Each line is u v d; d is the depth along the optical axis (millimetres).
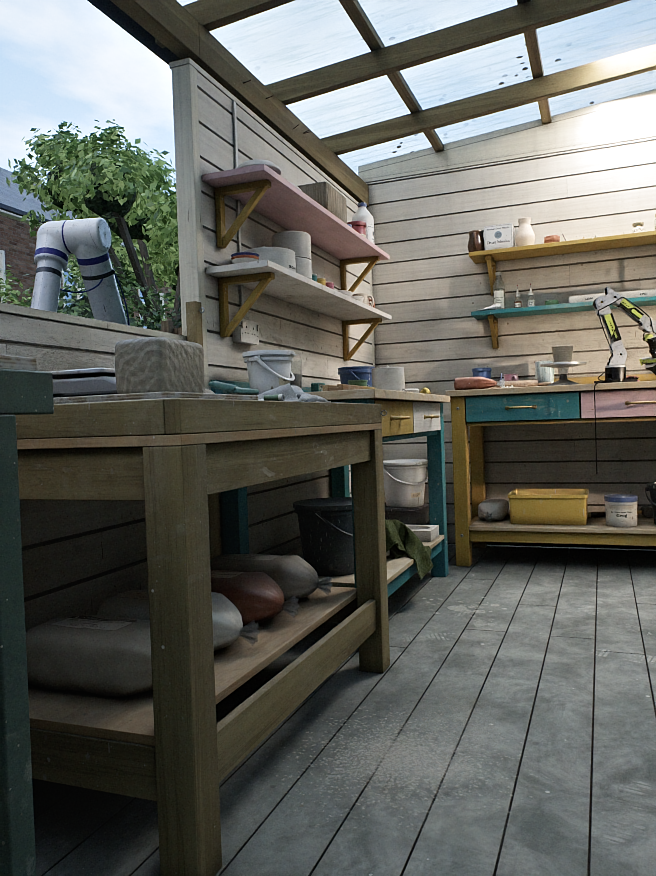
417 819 1332
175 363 1352
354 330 3950
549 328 3934
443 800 1395
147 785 1187
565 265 3896
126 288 9089
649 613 2619
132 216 10766
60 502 1779
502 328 4023
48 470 1239
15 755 853
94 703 1335
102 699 1353
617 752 1565
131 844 1285
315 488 3355
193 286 2426
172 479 1133
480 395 3508
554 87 3344
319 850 1247
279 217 2931
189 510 1142
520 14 2757
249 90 2823
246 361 2500
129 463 1179
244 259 2442
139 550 2076
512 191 3980
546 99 3619
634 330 3782
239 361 2681
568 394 3349
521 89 3397
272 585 1846
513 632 2450
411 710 1828
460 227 4088
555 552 3822
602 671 2054
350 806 1385
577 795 1395
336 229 3147
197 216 2424
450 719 1766
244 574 1867
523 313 3870
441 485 3323
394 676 2073
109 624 1435
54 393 1567
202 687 1165
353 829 1307
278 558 2066
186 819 1144
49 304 2799
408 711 1823
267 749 1639
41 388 908
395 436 2658
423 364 4190
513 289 3995
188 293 2433
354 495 2113
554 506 3488
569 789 1419
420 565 2827
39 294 2796
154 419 1142
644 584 3055
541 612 2683
